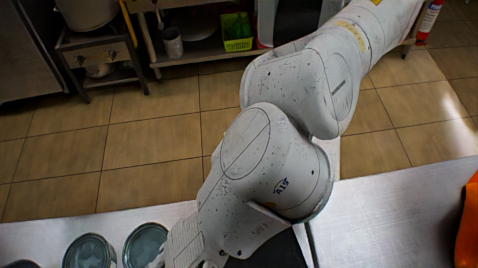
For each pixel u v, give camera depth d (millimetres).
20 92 1679
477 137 1596
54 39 1661
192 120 1742
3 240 473
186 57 1796
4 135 1738
